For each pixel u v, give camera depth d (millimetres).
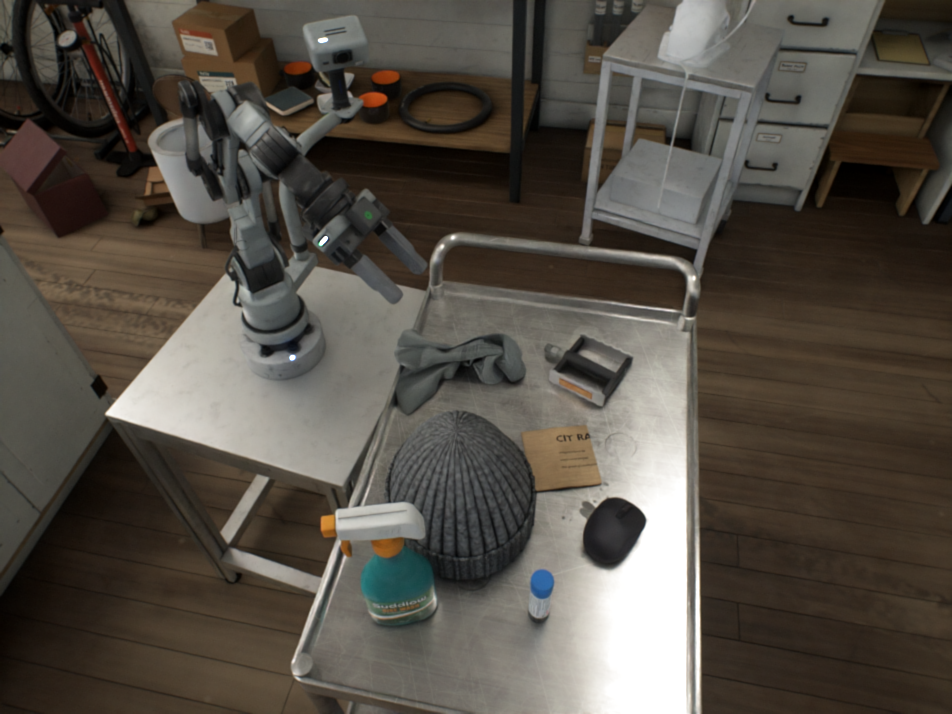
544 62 2840
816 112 2299
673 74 1852
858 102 2676
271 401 1184
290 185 686
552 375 1044
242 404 1181
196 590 1665
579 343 1083
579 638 803
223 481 1867
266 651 1567
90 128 2929
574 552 874
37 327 1596
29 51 2584
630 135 2429
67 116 2800
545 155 2886
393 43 2908
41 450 1659
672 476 945
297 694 1505
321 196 684
